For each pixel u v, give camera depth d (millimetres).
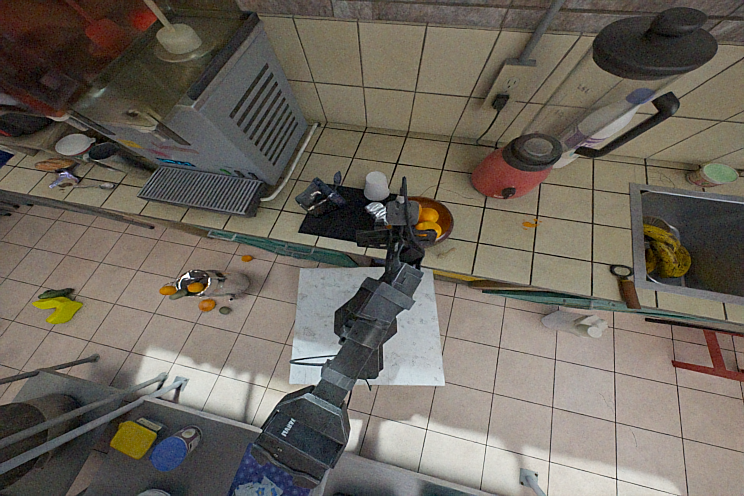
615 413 1148
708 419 1122
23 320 1461
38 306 1428
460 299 1375
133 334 1398
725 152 570
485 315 1337
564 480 1070
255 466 972
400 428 1169
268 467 969
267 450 245
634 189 607
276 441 234
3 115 581
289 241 615
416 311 675
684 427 1116
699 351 1222
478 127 645
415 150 689
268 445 243
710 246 648
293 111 620
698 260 662
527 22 402
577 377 1209
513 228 587
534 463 1096
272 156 590
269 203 649
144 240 1620
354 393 1233
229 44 388
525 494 1060
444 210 573
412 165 671
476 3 390
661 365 1209
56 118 398
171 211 656
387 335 648
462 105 583
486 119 612
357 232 384
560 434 1130
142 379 1308
